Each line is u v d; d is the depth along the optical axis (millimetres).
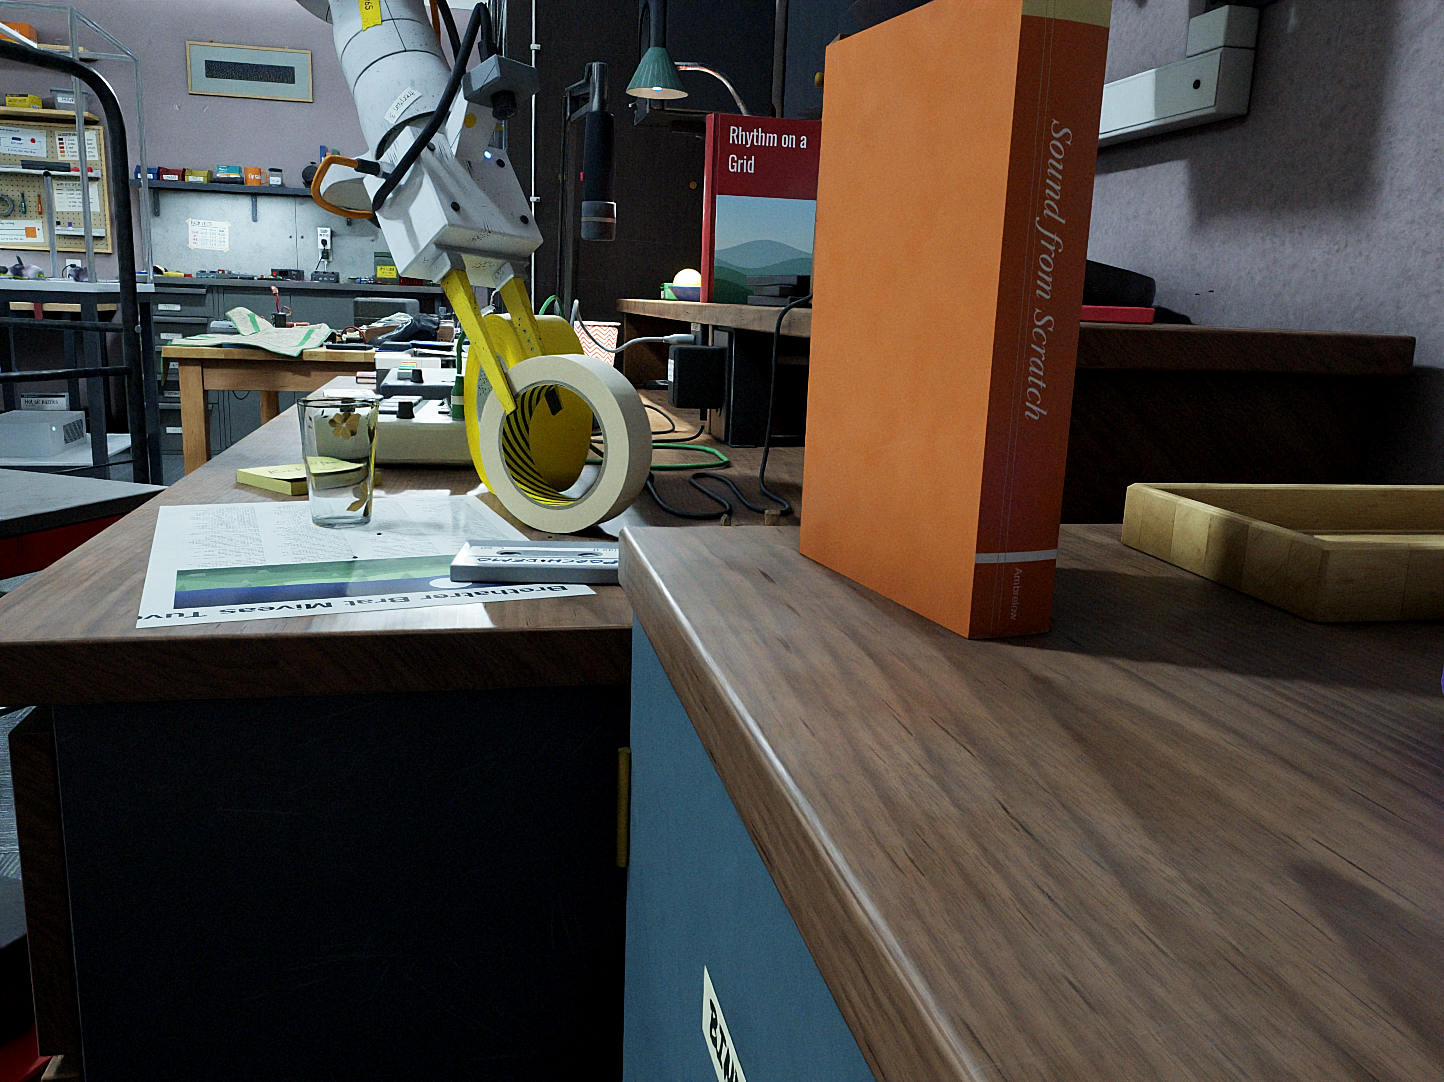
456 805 535
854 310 366
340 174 767
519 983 562
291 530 696
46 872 503
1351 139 647
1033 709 260
